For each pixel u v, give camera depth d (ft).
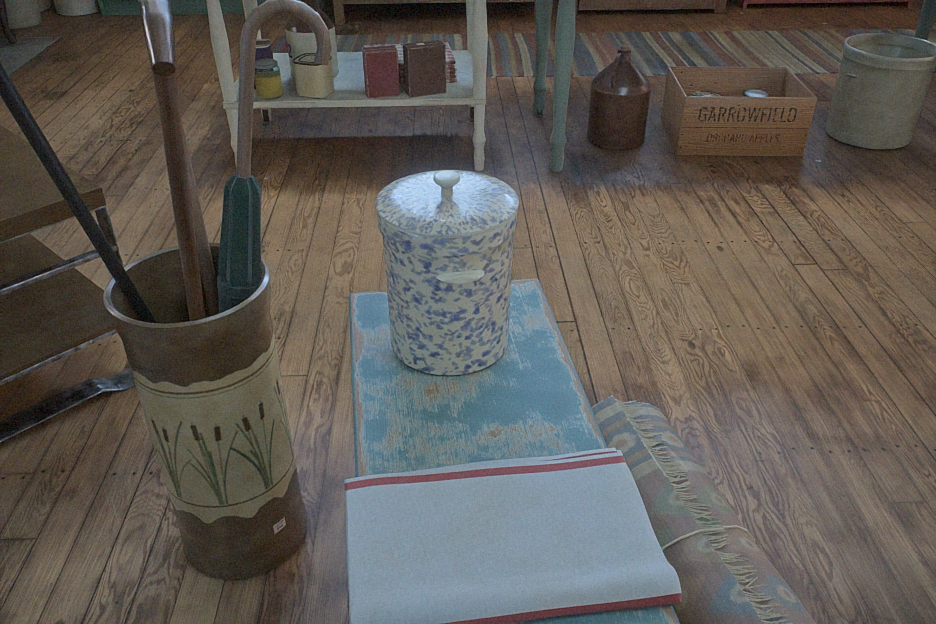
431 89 8.093
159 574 4.249
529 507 2.664
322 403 5.389
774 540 4.422
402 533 2.574
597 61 11.592
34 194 4.730
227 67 7.783
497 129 9.465
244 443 3.757
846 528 4.490
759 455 4.968
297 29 8.197
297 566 4.288
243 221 3.423
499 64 11.490
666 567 2.414
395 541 2.547
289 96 8.110
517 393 3.178
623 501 2.675
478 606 2.309
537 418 3.056
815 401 5.389
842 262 6.899
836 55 11.794
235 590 4.164
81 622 4.011
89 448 5.039
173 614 4.047
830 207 7.761
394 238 2.965
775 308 6.316
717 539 3.812
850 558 4.320
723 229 7.399
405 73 8.022
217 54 7.695
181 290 3.900
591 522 2.607
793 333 6.037
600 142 8.974
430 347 3.184
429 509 2.657
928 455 4.963
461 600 2.321
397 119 9.745
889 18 13.576
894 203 7.827
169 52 2.273
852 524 4.513
